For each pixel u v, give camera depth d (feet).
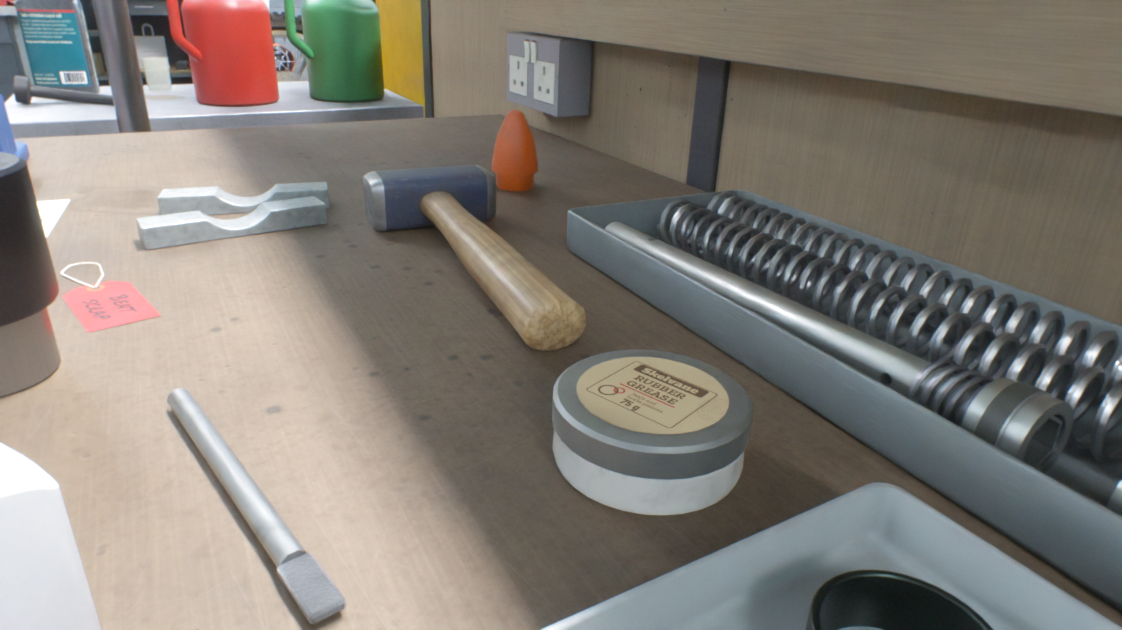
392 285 1.466
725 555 0.677
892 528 0.787
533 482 0.896
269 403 1.043
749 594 0.717
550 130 3.230
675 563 0.776
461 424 1.009
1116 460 0.944
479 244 1.439
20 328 1.031
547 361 1.188
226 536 0.792
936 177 1.649
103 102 4.341
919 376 0.979
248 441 0.956
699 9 2.060
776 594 0.727
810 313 1.172
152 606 0.701
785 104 2.006
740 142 2.186
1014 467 0.802
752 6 1.882
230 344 1.207
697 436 0.824
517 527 0.820
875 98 1.753
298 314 1.324
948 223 1.642
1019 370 1.001
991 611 0.702
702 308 1.259
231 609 0.701
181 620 0.687
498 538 0.803
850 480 0.920
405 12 5.206
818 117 1.914
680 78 2.382
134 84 3.537
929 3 1.462
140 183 2.120
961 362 1.066
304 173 2.293
